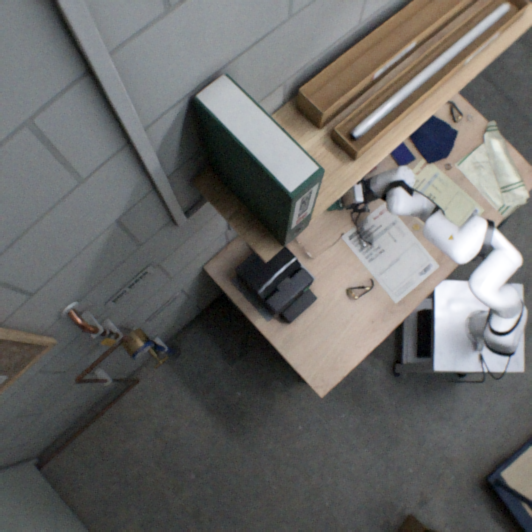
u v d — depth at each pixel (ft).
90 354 5.680
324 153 3.981
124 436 8.195
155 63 2.442
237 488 8.030
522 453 7.490
